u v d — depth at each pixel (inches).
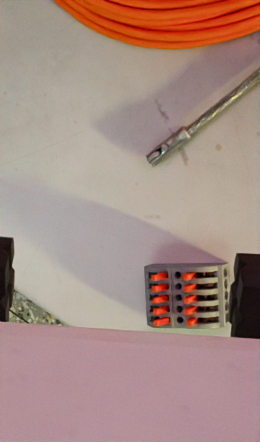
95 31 17.03
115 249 17.63
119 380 6.48
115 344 6.79
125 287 17.68
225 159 16.34
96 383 6.44
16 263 18.69
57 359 6.62
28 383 6.40
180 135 16.33
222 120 16.24
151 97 16.76
